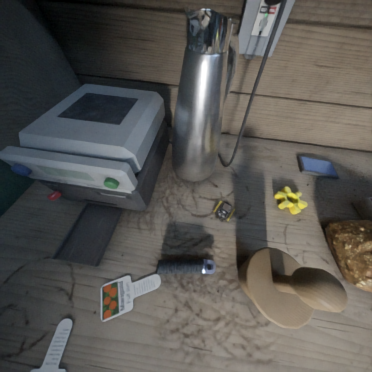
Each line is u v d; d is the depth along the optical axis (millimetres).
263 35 271
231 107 443
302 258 294
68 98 283
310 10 269
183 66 201
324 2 259
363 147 492
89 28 336
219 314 238
